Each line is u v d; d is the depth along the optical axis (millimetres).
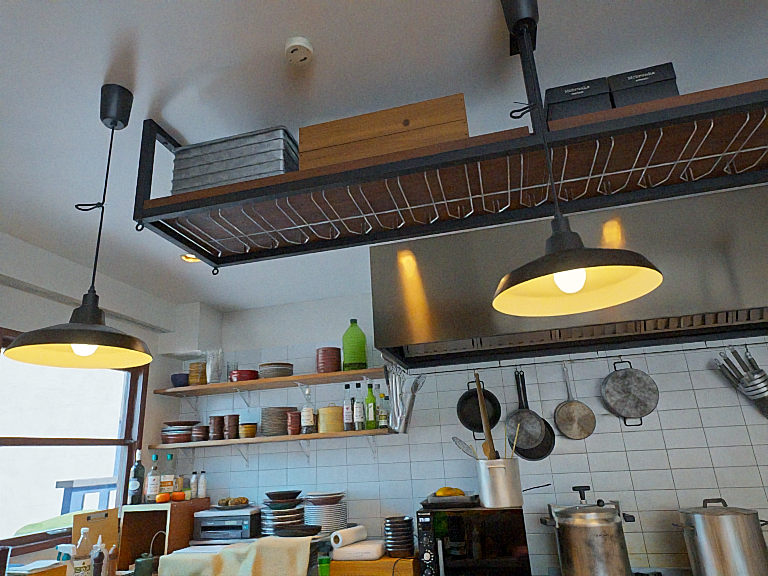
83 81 1401
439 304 2418
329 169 1338
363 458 3046
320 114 1586
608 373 2840
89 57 1322
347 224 1630
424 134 1334
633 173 1421
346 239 1717
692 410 2685
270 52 1336
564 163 1272
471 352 2954
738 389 2660
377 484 2981
